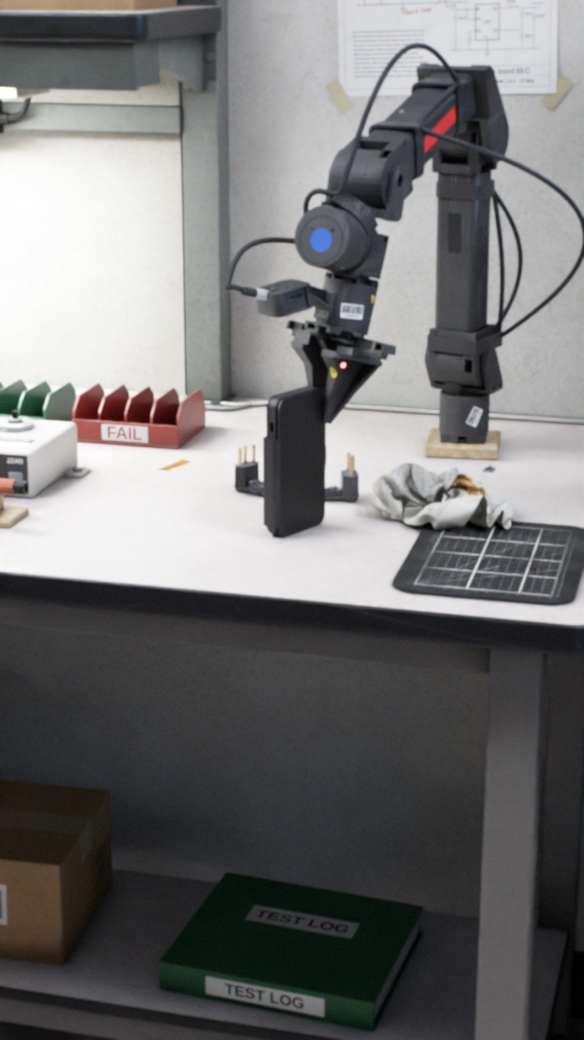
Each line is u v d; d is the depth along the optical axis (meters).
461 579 1.687
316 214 1.738
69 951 2.335
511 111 2.199
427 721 2.481
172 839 2.650
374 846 2.564
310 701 2.520
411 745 2.499
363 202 1.792
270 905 2.381
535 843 1.742
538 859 2.501
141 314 2.409
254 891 2.417
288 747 2.552
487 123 1.953
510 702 1.677
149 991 2.257
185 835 2.642
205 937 2.303
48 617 1.794
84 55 1.957
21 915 2.304
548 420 2.267
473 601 1.640
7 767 2.689
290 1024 2.188
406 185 1.819
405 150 1.804
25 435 1.998
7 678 2.641
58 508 1.916
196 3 2.202
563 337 2.267
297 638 1.728
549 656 2.404
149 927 2.406
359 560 1.752
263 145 2.294
